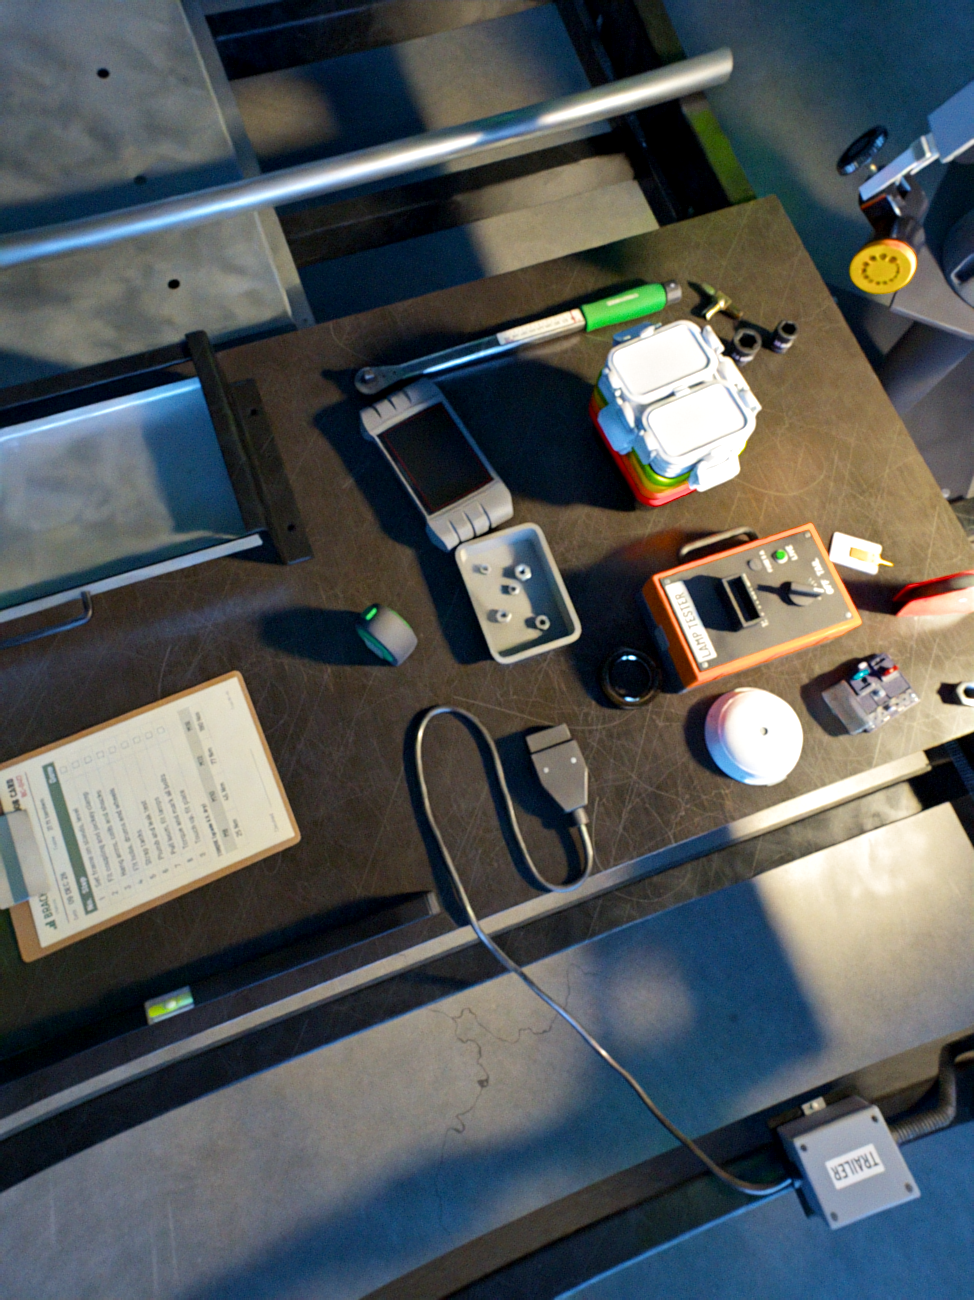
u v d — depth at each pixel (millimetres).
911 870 1536
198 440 999
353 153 1203
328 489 1079
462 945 1101
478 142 1233
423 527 1070
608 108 1262
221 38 1464
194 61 1340
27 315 1201
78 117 1299
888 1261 1369
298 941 921
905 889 1526
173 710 986
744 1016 1453
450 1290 948
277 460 1084
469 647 1027
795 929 1498
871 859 1539
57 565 948
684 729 1009
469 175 1407
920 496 1111
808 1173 940
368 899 939
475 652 1025
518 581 1051
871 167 947
